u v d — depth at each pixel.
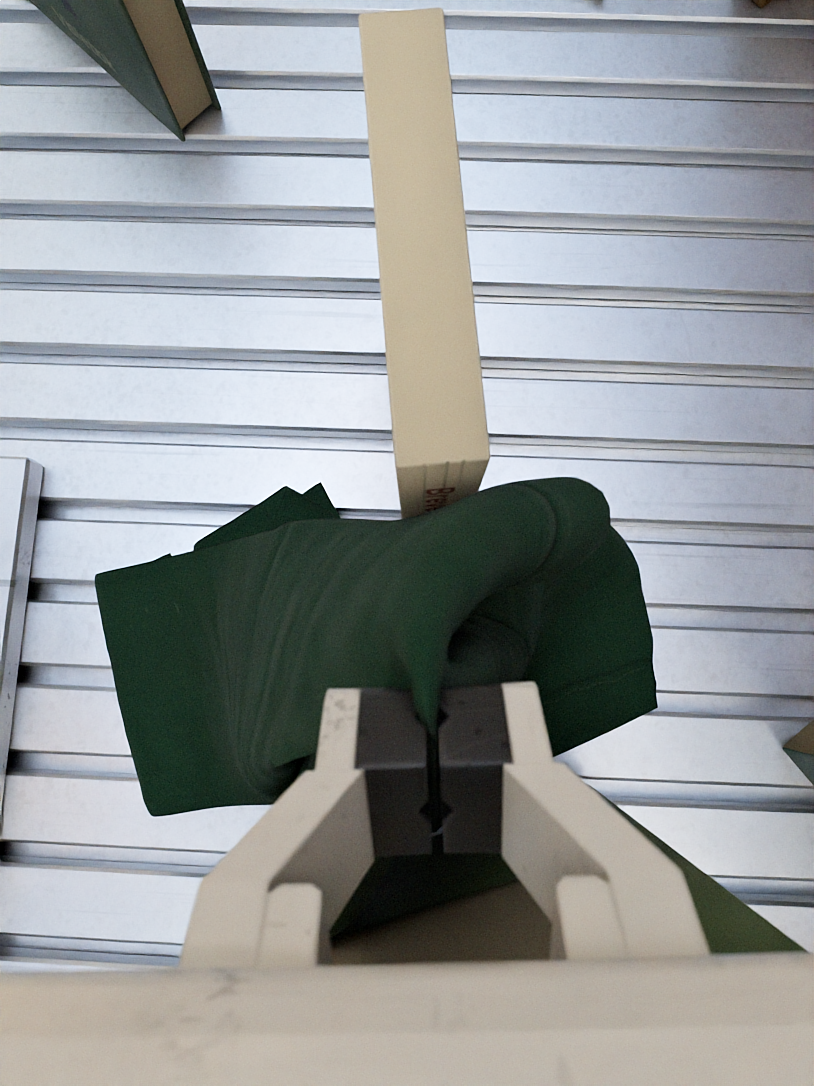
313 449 0.345
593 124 0.369
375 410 0.347
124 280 0.367
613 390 0.346
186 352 0.357
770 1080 0.057
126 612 0.313
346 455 0.343
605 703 0.320
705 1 0.380
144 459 0.345
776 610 0.329
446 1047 0.061
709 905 0.168
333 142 0.372
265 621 0.218
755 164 0.374
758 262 0.355
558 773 0.095
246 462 0.344
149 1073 0.060
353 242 0.361
